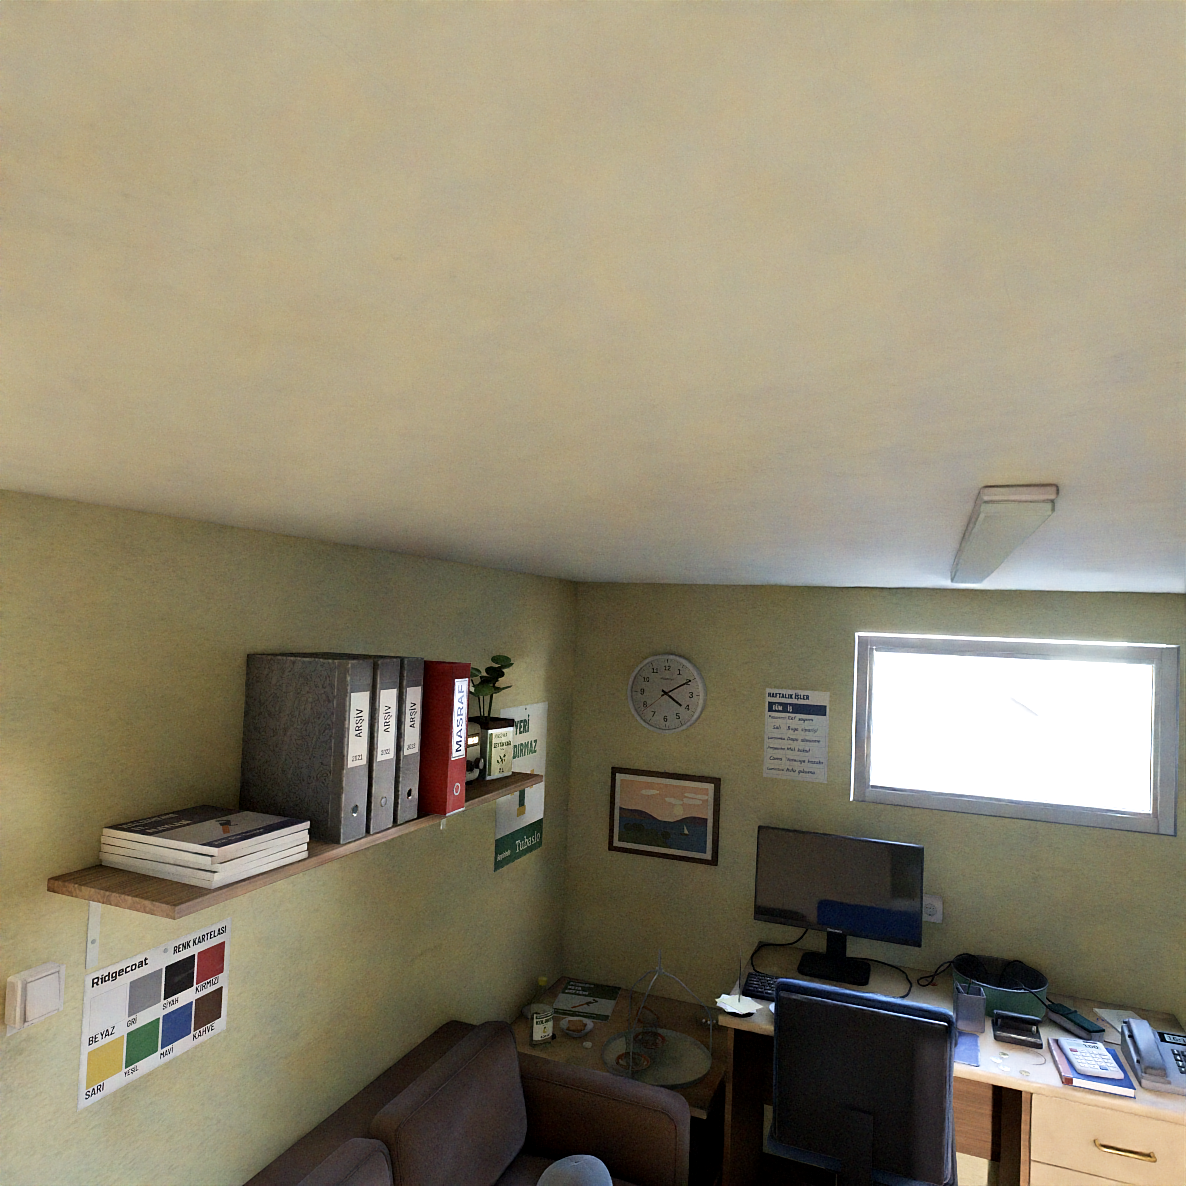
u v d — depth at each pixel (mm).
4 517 1184
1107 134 258
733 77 239
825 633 2789
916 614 2687
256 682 1589
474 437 723
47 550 1243
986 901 2577
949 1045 2015
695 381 533
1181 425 593
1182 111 246
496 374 535
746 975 2535
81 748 1302
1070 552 1448
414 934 2176
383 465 875
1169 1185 1892
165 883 1254
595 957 3037
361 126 270
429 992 2250
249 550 1613
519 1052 2323
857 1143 2059
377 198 316
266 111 264
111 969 1358
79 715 1297
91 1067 1329
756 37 222
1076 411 567
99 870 1303
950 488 877
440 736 1768
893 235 329
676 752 2959
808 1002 2105
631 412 617
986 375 498
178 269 389
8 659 1195
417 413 646
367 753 1568
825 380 520
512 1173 2067
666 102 251
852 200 303
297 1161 1670
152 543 1411
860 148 271
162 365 545
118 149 289
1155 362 463
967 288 376
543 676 2872
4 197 327
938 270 358
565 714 3056
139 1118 1416
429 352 496
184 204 326
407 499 1121
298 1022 1775
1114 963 2446
